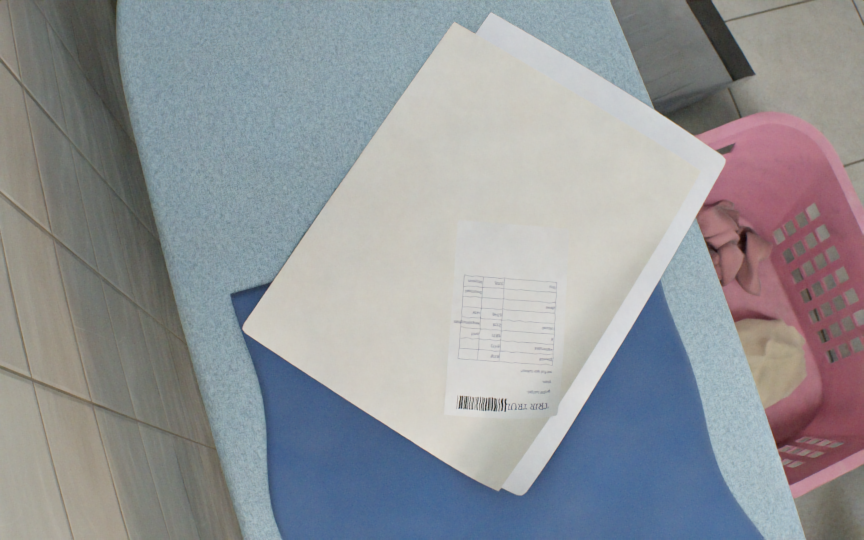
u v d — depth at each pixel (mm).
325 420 741
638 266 762
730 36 1761
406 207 773
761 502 730
